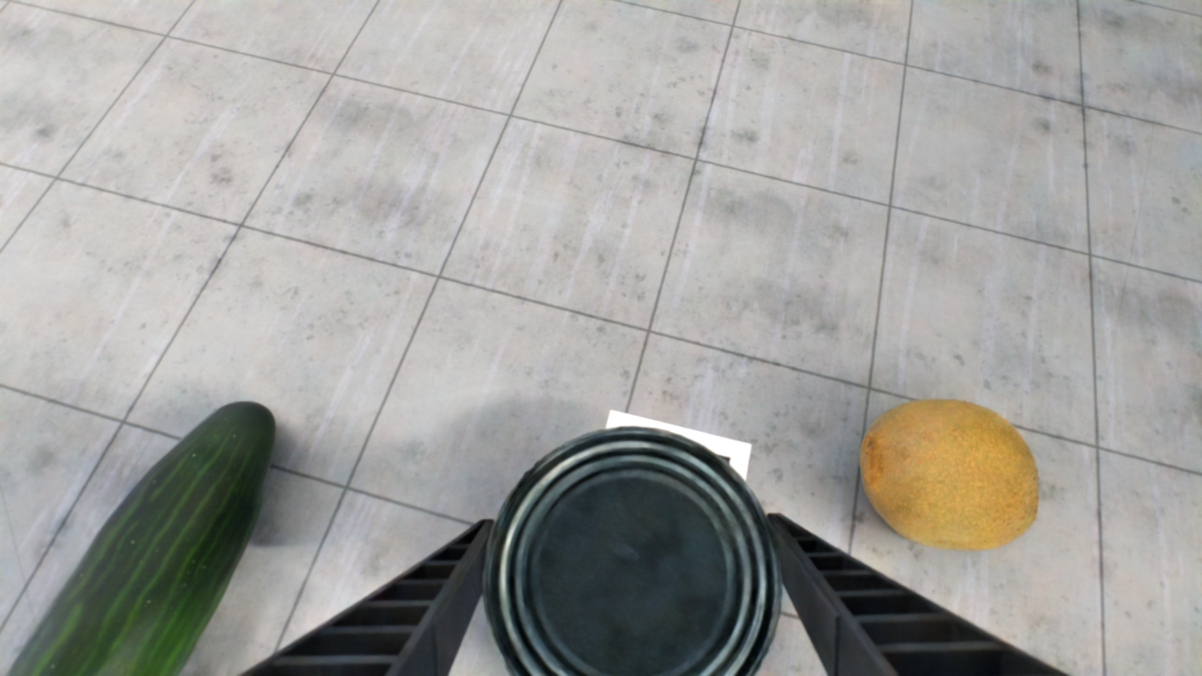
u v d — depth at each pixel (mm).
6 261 244
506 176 268
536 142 276
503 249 254
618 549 182
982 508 181
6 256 245
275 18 300
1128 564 214
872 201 270
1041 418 234
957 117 291
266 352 233
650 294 249
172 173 263
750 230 262
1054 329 249
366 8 305
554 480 189
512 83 289
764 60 301
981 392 237
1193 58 313
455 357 235
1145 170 283
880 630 129
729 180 272
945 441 184
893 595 140
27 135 269
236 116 276
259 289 243
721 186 270
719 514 187
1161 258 264
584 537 183
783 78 296
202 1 303
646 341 241
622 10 311
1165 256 265
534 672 168
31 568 201
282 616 199
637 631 174
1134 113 296
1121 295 256
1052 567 213
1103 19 321
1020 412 235
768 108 289
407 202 262
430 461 220
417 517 212
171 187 261
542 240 257
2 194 256
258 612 199
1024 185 277
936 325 248
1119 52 312
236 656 194
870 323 247
